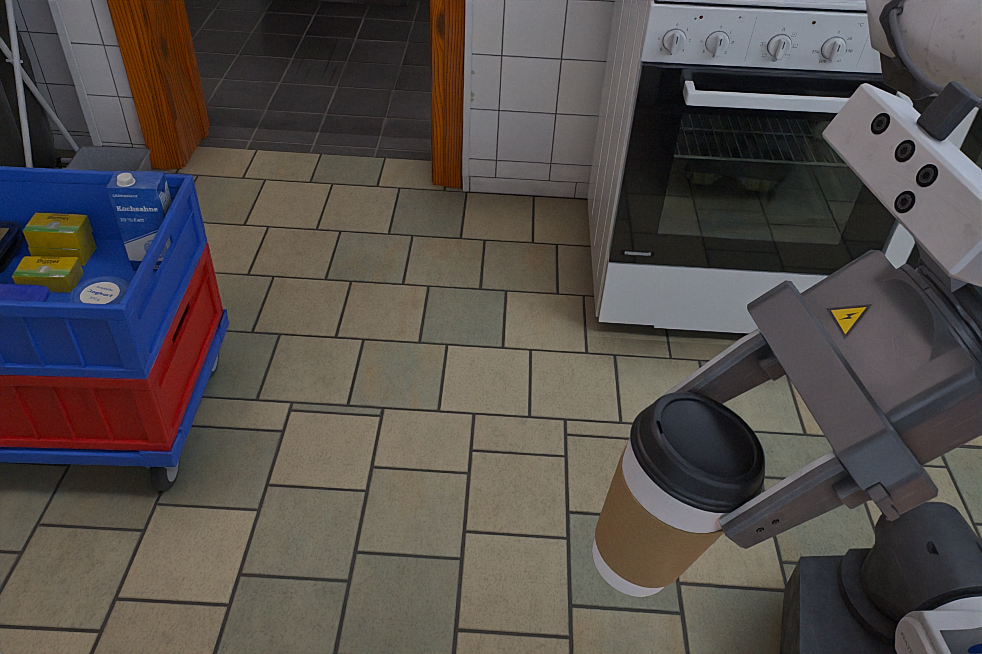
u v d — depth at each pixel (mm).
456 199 2538
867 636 1350
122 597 1535
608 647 1496
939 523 1289
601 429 1875
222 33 3347
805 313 391
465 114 2398
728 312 2027
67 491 1700
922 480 344
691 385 428
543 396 1943
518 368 2009
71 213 1696
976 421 353
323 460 1781
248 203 2479
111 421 1536
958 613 1201
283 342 2045
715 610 1558
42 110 2369
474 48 2271
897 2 491
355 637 1492
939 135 307
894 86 570
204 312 1769
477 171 2523
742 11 1549
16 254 1689
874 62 1607
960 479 1812
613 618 1538
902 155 305
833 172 1959
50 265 1605
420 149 2749
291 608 1528
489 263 2310
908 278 365
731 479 379
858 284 384
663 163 1765
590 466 1796
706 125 2218
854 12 1550
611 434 1865
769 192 2062
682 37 1578
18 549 1600
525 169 2510
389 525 1667
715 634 1523
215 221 2405
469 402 1920
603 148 2169
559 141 2443
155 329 1503
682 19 1565
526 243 2385
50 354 1426
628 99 1763
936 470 1827
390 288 2213
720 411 416
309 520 1669
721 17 1559
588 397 1947
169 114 2486
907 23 488
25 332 1393
